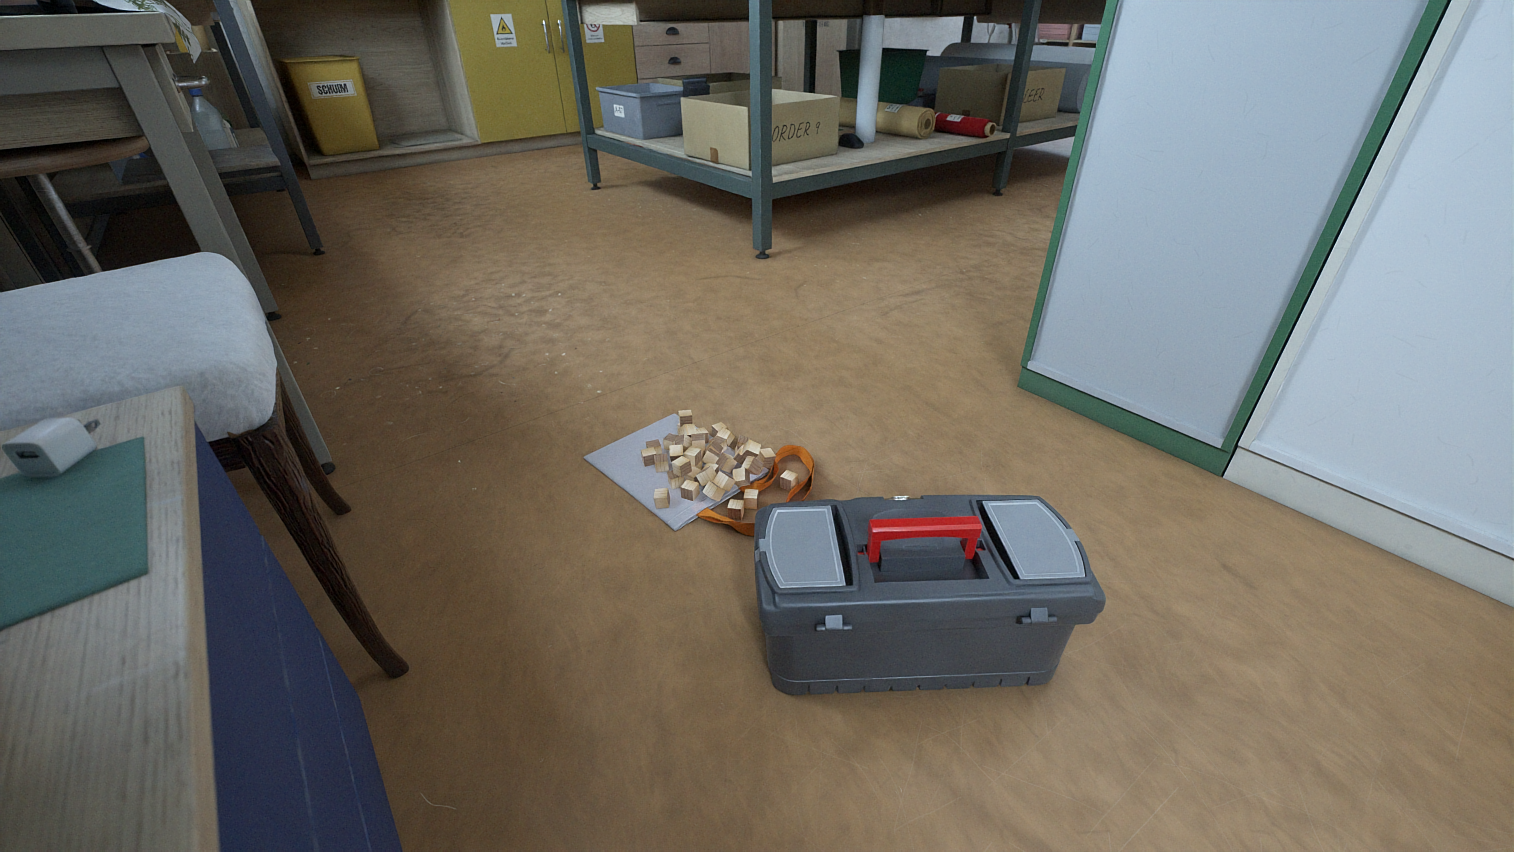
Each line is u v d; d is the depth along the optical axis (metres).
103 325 0.643
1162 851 0.671
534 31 3.741
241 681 0.367
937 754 0.763
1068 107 3.304
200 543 0.387
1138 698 0.821
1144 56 1.066
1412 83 0.828
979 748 0.768
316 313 1.902
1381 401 0.976
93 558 0.350
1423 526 0.985
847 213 2.749
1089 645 0.890
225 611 0.393
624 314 1.868
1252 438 1.127
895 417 1.387
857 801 0.718
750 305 1.914
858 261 2.233
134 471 0.417
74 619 0.316
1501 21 0.760
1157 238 1.148
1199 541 1.059
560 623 0.932
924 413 1.400
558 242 2.452
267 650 0.448
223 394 0.595
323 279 2.145
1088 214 1.229
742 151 2.206
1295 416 1.073
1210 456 1.203
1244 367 1.109
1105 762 0.752
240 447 0.627
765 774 0.745
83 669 0.292
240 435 0.625
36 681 0.286
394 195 3.117
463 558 1.044
